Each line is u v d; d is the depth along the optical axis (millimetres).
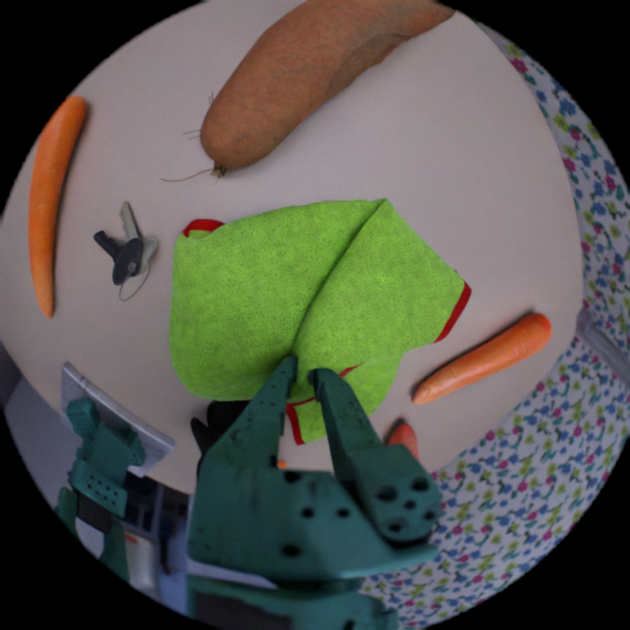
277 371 106
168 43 57
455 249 162
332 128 116
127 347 155
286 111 79
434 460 325
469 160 132
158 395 181
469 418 281
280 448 234
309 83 70
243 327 128
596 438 141
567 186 145
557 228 168
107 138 84
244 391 156
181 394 183
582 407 199
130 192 109
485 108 110
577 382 231
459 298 134
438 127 119
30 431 272
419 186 138
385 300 124
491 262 173
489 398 270
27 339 123
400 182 136
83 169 88
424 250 131
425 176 135
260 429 77
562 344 272
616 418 118
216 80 87
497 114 112
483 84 98
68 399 154
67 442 404
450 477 323
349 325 118
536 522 141
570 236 176
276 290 129
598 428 148
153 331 154
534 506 167
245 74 63
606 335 192
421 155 128
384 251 126
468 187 141
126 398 178
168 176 111
